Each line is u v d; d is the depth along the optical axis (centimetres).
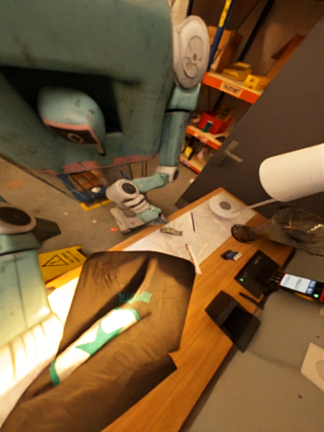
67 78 20.5
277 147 45.1
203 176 82.9
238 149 55.0
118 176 47.7
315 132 36.5
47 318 16.8
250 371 25.2
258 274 38.7
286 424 18.2
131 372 24.8
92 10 11.5
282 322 29.7
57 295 29.9
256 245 46.5
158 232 43.1
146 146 31.2
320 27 26.1
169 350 26.8
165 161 38.5
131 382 24.5
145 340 27.7
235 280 38.4
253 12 91.3
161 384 25.1
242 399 22.5
